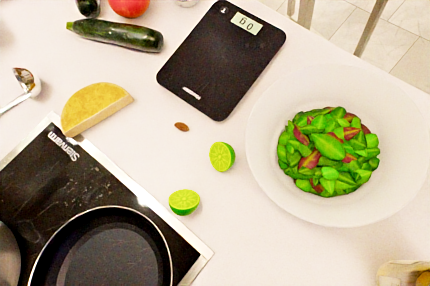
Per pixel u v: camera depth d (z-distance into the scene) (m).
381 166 0.570
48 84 0.743
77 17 0.786
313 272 0.564
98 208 0.597
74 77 0.740
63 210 0.651
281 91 0.584
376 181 0.562
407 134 0.540
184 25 0.743
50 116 0.716
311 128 0.579
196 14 0.747
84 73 0.740
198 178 0.636
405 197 0.496
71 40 0.770
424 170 0.500
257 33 0.691
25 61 0.768
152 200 0.632
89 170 0.668
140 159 0.663
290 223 0.590
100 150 0.681
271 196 0.515
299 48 0.688
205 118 0.670
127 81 0.720
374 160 0.564
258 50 0.679
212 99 0.661
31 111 0.729
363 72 0.558
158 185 0.643
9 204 0.669
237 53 0.684
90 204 0.647
